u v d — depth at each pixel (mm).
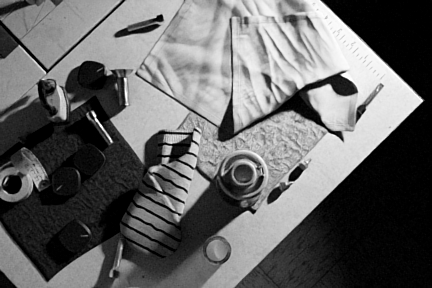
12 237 948
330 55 954
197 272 940
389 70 971
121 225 936
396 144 1722
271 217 948
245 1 981
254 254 942
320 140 960
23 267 943
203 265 941
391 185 1710
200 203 951
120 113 967
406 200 1705
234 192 808
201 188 954
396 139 1724
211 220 948
